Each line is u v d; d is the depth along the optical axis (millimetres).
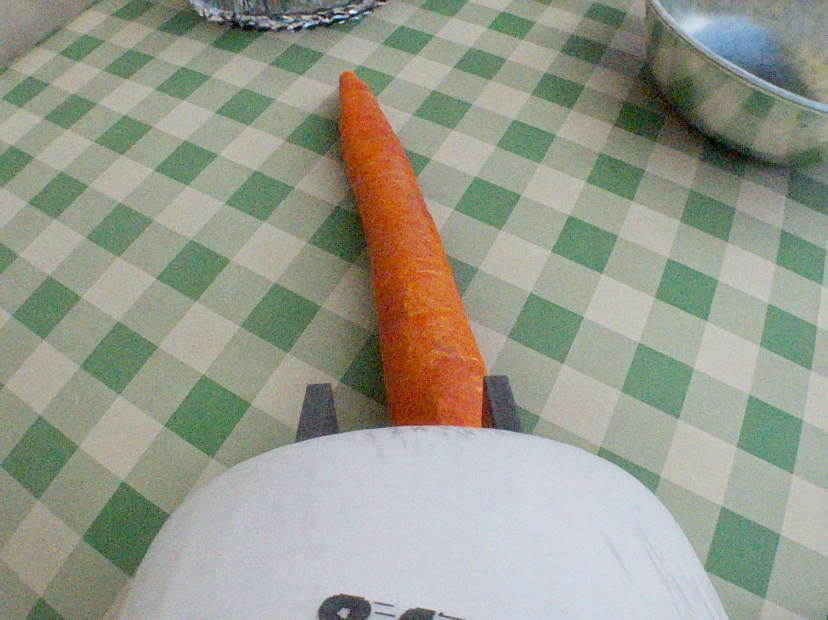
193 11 245
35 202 182
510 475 54
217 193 183
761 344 155
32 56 231
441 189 185
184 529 56
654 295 164
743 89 158
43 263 168
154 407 144
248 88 213
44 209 180
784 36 221
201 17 242
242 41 230
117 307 160
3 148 198
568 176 189
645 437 141
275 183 186
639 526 53
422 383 120
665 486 134
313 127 200
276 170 189
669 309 161
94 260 169
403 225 150
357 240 173
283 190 184
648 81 218
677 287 165
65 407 143
